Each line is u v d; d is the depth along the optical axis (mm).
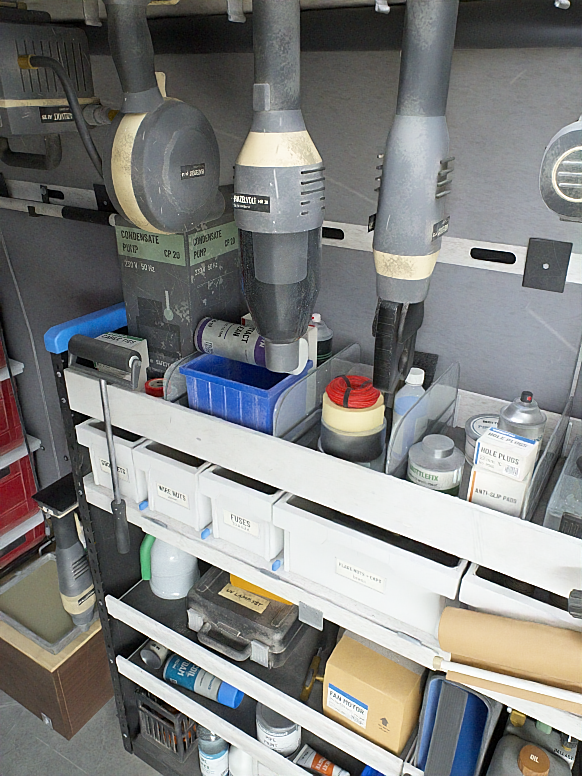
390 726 1165
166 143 734
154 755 1752
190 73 1135
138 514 1303
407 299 611
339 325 1274
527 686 851
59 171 1501
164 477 1229
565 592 824
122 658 1621
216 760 1624
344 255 1189
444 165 566
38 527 2126
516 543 835
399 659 1206
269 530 1124
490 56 861
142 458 1215
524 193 951
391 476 918
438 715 1070
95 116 863
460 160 972
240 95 1108
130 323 1286
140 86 709
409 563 949
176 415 1113
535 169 921
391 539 1214
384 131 1008
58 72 752
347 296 1229
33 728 1886
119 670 1644
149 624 1458
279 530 1150
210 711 1530
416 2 503
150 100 723
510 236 1005
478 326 1109
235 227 1248
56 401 1998
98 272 1609
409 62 523
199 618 1431
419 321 660
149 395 1146
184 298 1183
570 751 1050
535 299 1031
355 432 982
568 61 817
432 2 498
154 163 728
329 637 1469
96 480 1364
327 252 1206
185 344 1229
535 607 862
